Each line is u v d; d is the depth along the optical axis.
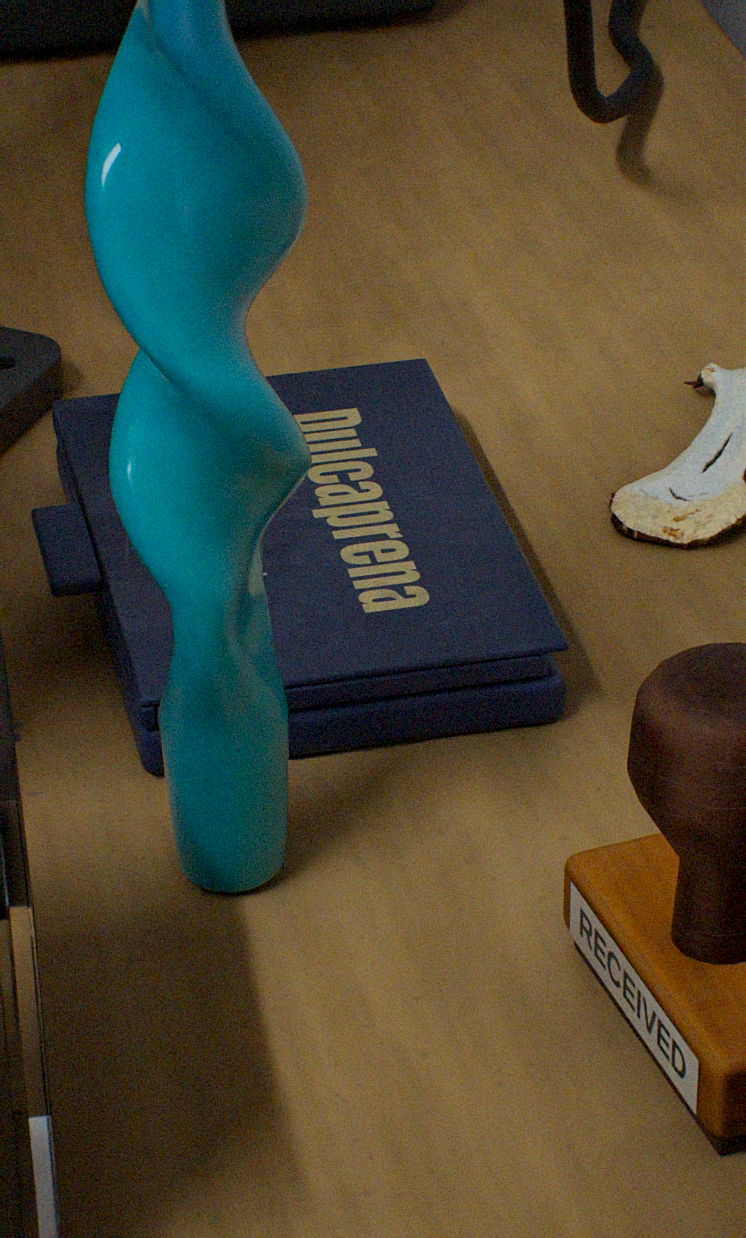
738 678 0.516
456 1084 0.547
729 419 0.722
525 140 0.855
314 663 0.619
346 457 0.683
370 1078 0.549
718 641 0.658
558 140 0.855
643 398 0.740
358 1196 0.525
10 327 0.773
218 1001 0.566
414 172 0.840
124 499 0.545
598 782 0.618
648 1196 0.524
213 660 0.555
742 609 0.667
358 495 0.670
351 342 0.764
